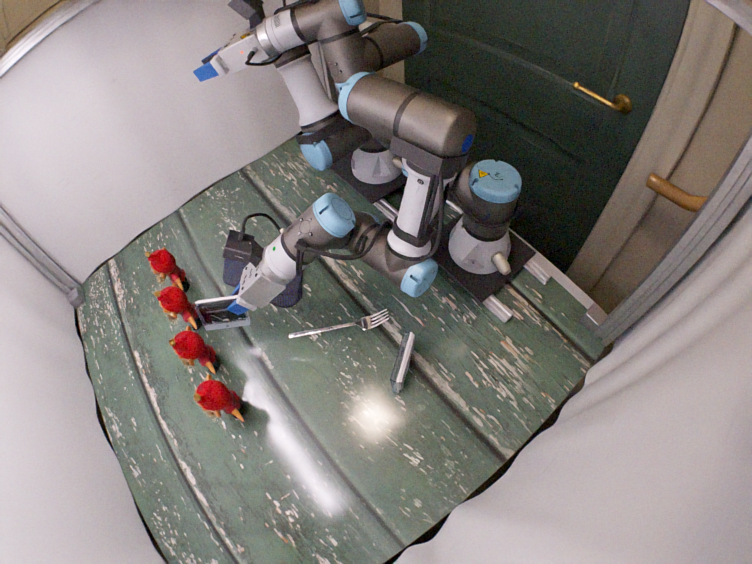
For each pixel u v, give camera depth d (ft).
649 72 1.887
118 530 1.366
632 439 0.690
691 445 0.421
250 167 3.182
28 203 1.854
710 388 0.481
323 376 2.135
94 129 1.972
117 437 1.934
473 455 1.834
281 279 1.777
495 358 2.119
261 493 1.777
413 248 1.618
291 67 1.925
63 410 1.644
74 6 1.153
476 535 1.017
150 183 2.627
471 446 1.862
